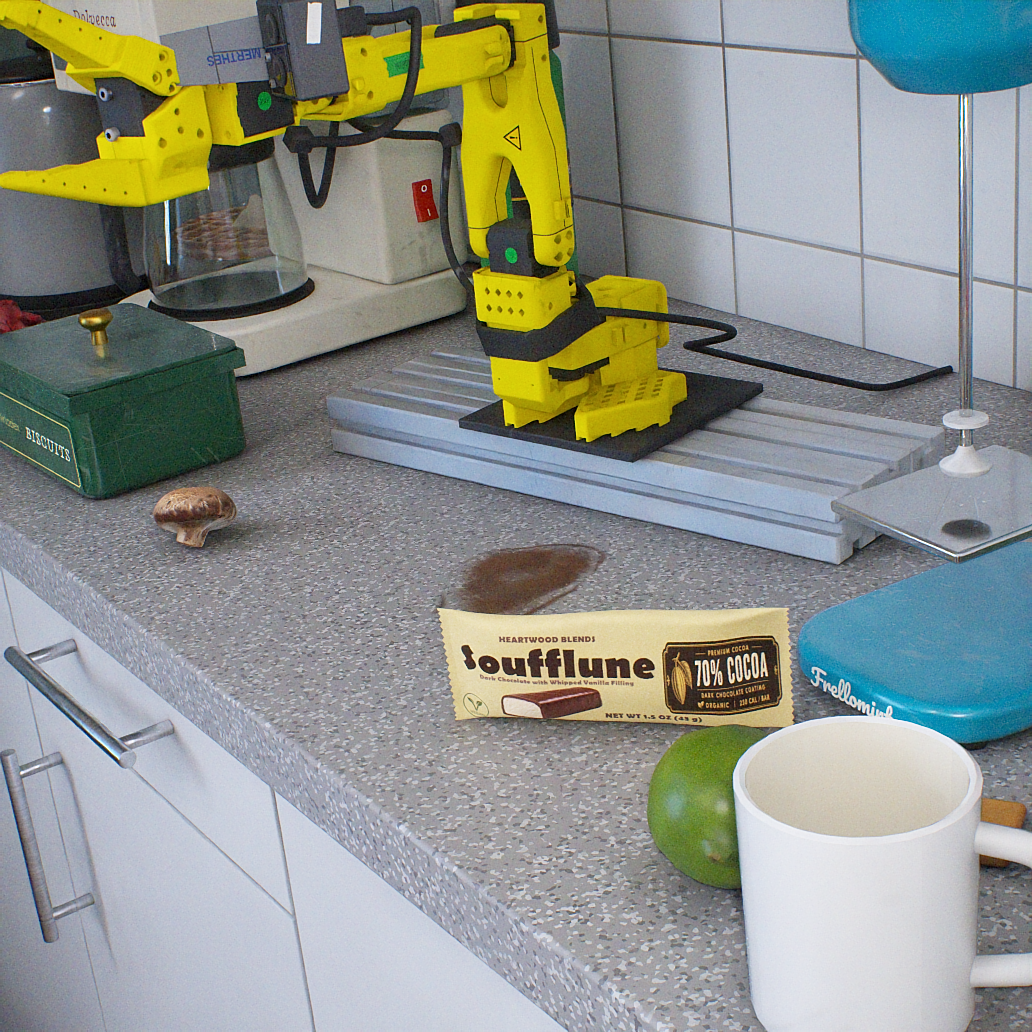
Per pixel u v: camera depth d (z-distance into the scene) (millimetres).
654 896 702
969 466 798
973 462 799
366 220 1427
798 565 974
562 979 681
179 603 1006
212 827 1108
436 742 832
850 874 564
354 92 866
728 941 671
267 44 775
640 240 1493
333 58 755
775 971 599
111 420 1155
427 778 803
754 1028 624
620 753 807
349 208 1442
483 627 813
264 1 765
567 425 1080
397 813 778
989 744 783
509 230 1009
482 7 974
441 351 1266
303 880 1001
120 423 1159
